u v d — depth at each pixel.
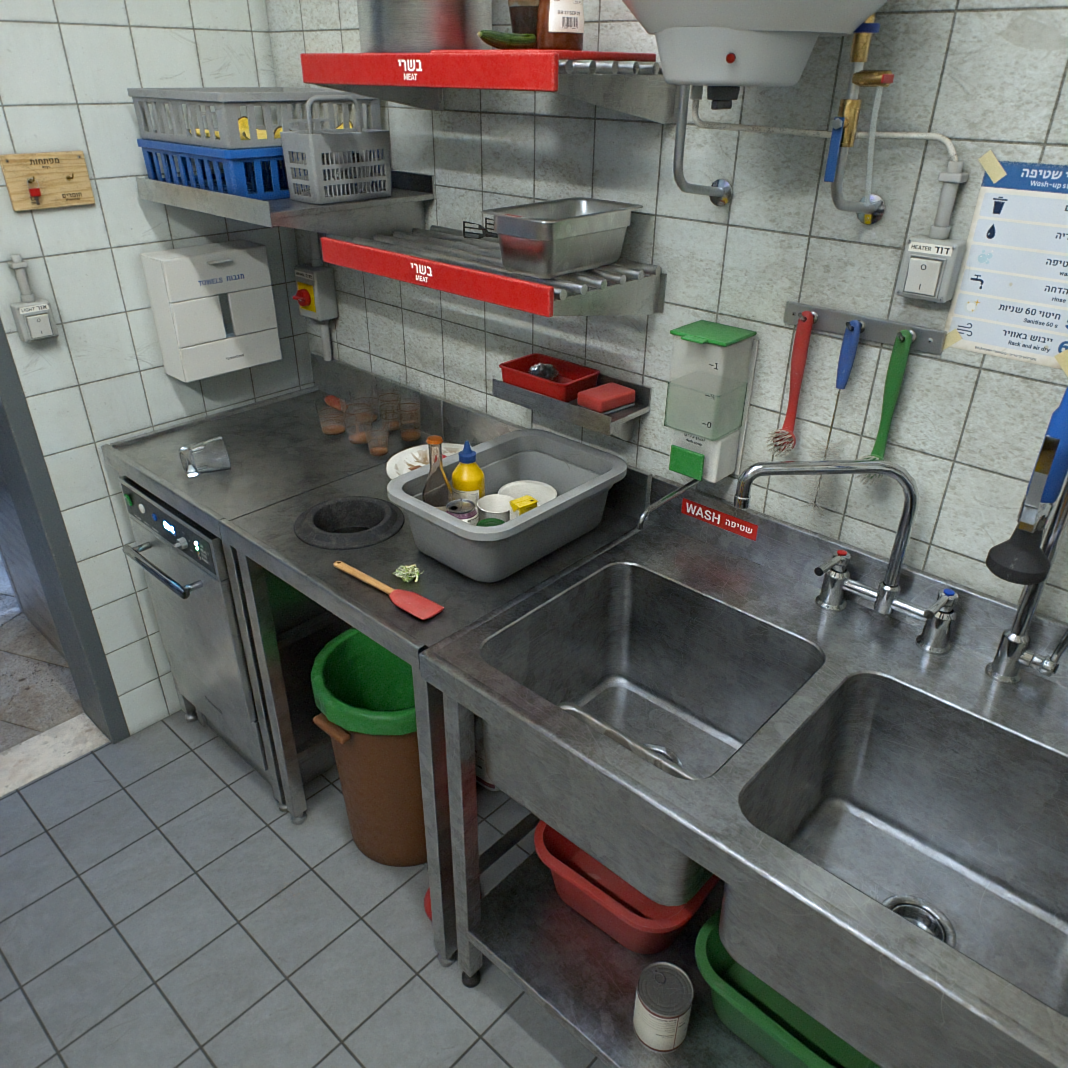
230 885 2.003
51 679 2.665
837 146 1.086
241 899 1.970
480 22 1.434
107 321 2.000
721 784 1.105
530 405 1.707
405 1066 1.644
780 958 1.107
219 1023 1.714
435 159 1.818
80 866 2.046
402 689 2.152
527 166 1.654
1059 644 1.233
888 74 1.028
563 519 1.609
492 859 1.817
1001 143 1.104
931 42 1.116
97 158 1.864
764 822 1.219
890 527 1.407
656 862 1.216
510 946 1.655
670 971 1.492
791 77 1.033
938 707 1.267
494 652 1.408
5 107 1.709
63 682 2.653
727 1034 1.508
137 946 1.862
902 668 1.324
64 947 1.858
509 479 1.826
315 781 2.297
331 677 1.961
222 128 1.621
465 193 1.794
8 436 1.961
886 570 1.422
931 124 1.151
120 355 2.049
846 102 1.073
